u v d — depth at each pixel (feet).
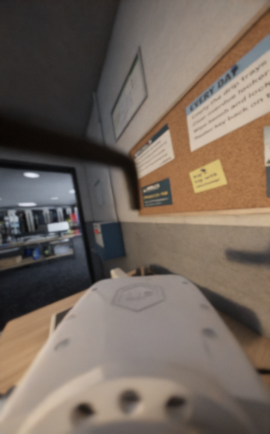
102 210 3.784
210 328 0.185
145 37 1.320
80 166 4.884
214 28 0.817
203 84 0.870
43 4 1.556
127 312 0.226
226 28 0.768
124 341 0.167
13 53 1.976
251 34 0.645
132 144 1.845
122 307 0.247
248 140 0.718
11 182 8.020
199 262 1.188
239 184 0.785
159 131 1.276
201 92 0.888
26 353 0.885
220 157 0.851
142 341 0.165
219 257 1.020
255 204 0.736
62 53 2.031
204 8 0.846
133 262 2.462
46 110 3.048
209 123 0.874
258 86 0.651
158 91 1.286
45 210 24.320
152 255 1.851
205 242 1.104
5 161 3.667
